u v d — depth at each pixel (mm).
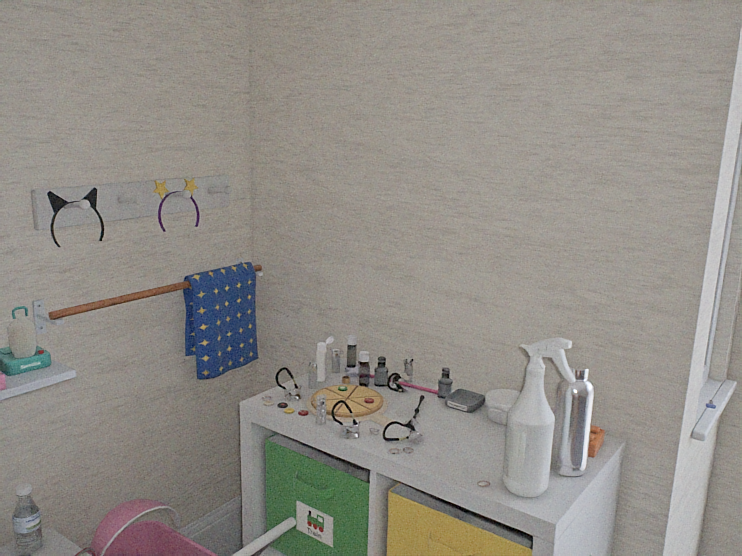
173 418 1942
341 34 1742
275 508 1642
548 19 1425
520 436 1209
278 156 1945
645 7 1312
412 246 1728
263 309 2095
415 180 1688
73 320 1641
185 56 1774
